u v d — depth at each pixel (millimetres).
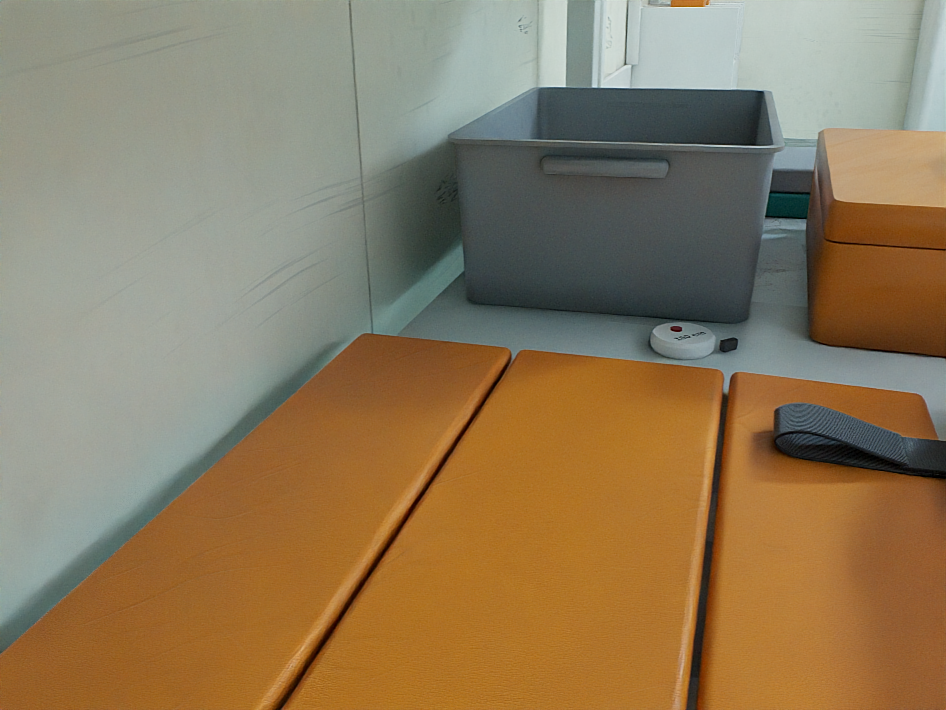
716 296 733
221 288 554
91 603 395
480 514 456
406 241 845
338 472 497
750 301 737
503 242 763
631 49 1981
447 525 447
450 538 437
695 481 481
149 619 385
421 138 854
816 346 697
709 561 445
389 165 787
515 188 739
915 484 480
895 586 400
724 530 440
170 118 489
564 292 768
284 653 364
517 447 519
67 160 419
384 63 753
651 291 746
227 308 563
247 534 443
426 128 864
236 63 544
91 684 350
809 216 939
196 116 511
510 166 732
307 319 668
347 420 555
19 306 401
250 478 492
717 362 671
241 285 576
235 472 498
